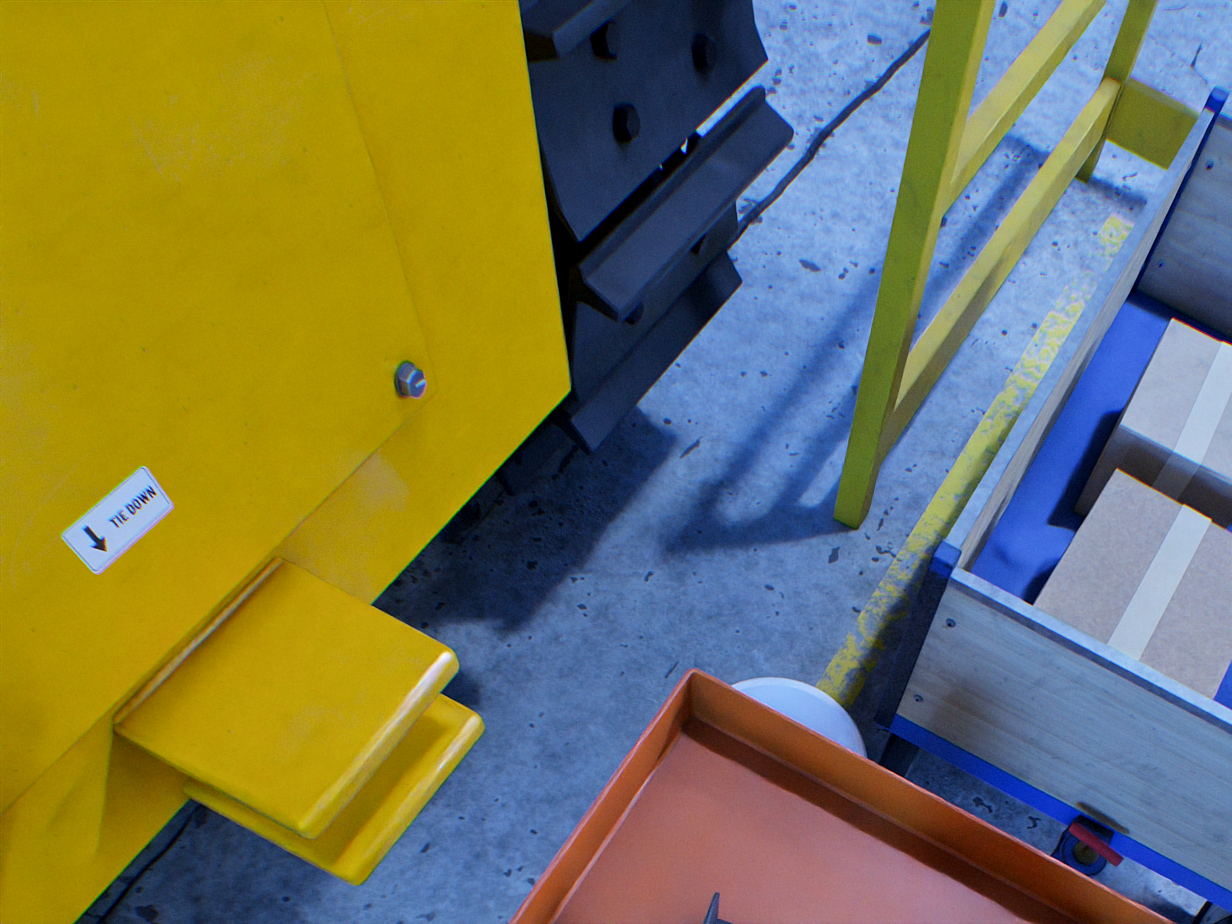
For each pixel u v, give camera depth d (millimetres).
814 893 532
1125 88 2170
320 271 689
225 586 751
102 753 743
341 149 657
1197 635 1216
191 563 710
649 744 512
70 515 606
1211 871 1296
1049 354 2105
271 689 770
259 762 746
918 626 1142
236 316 645
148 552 671
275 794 738
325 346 726
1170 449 1364
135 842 821
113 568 652
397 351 798
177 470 661
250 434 702
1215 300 1720
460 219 817
